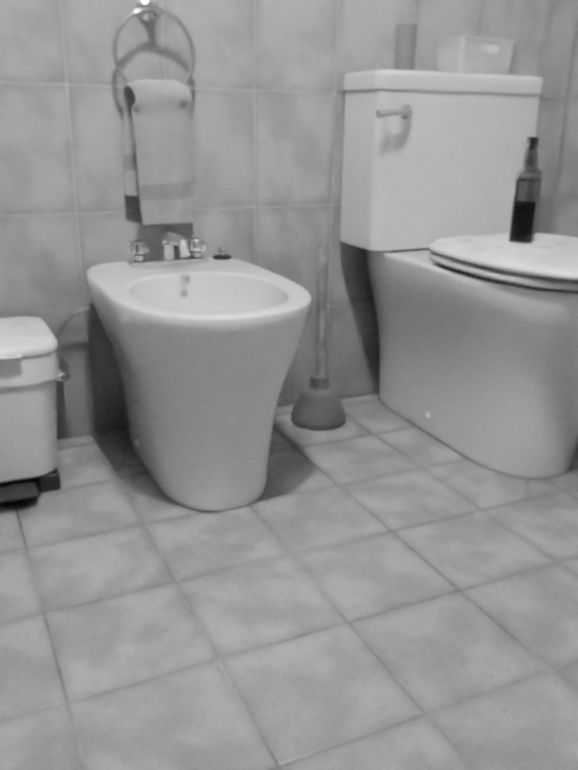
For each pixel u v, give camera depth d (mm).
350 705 961
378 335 2016
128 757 878
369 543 1331
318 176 1805
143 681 998
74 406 1726
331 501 1475
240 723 930
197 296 1570
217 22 1602
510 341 1457
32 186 1548
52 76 1502
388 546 1322
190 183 1619
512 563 1277
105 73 1541
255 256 1800
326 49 1719
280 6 1647
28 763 868
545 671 1028
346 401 2002
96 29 1509
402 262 1674
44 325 1498
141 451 1594
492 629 1110
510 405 1534
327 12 1694
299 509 1443
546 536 1362
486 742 907
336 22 1710
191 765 869
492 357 1512
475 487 1541
